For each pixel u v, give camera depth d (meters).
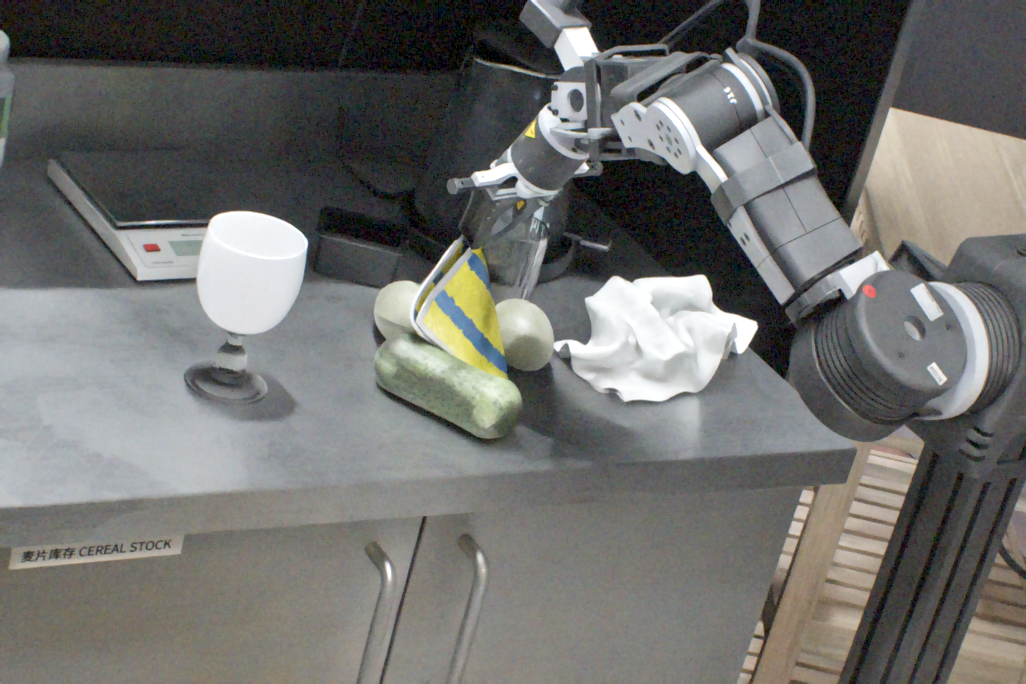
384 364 2.186
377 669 2.251
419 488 2.093
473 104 2.413
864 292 1.813
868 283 1.820
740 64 1.872
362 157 2.639
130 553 2.045
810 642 3.141
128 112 2.475
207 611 2.118
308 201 2.521
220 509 2.001
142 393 2.099
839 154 3.004
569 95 2.074
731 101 1.860
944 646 2.051
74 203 2.372
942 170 3.198
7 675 2.049
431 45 2.639
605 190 2.857
